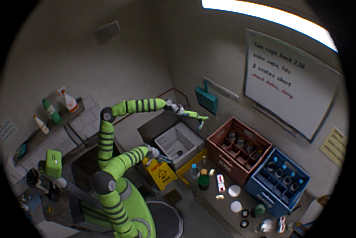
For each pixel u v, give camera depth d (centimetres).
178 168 211.5
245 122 124.0
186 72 159.3
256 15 57.6
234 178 111.9
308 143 73.1
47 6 70.7
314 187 75.5
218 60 111.7
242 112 121.0
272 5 50.8
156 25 144.5
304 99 64.1
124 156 72.1
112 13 112.7
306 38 46.0
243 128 119.8
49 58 98.8
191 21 107.9
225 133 131.0
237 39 85.4
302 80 60.2
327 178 61.4
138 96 179.8
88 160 167.2
